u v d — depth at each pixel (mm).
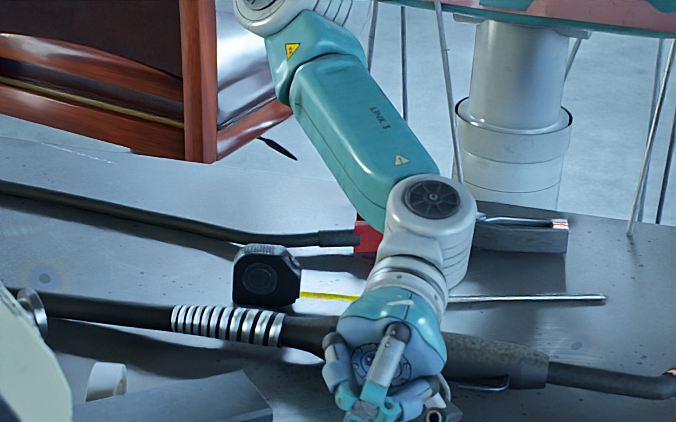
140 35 2444
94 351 1158
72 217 1381
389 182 1077
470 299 1264
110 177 1471
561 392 1138
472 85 1500
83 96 2590
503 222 1366
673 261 1363
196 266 1301
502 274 1319
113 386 1015
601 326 1240
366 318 961
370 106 1138
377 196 1092
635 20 1330
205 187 1461
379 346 951
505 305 1265
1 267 1280
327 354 969
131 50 2467
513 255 1356
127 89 2543
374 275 1017
